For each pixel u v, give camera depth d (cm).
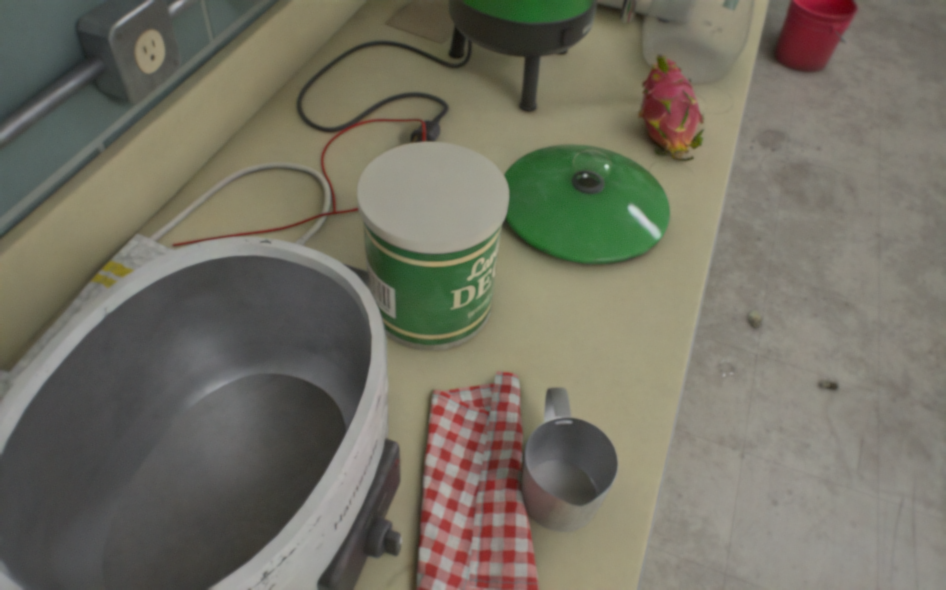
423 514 61.9
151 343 59.6
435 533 60.9
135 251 79.2
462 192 66.4
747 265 213.9
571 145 94.4
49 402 51.3
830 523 162.7
